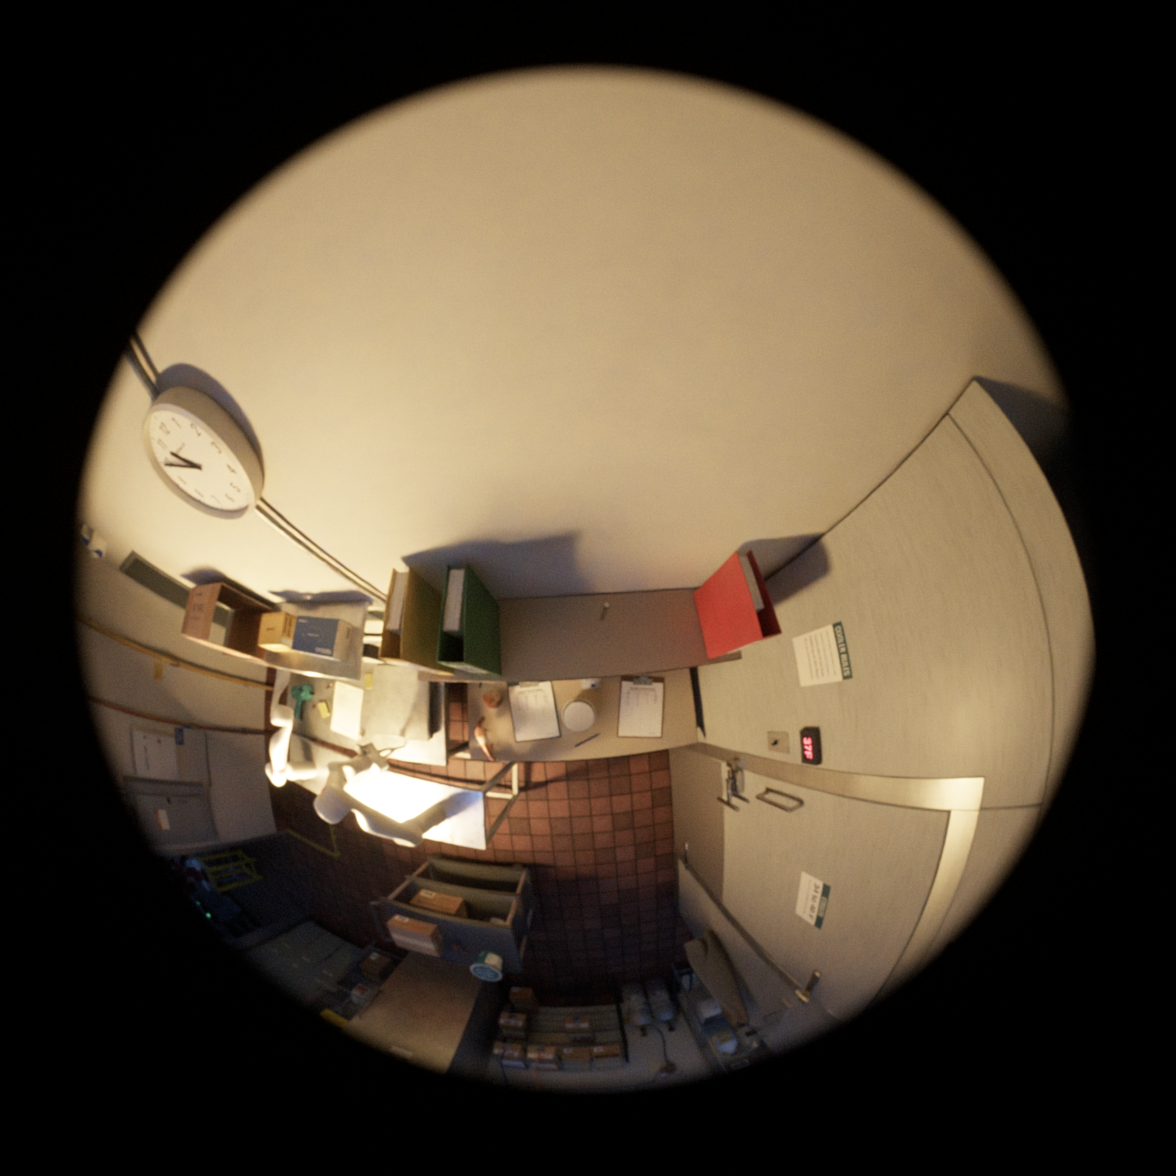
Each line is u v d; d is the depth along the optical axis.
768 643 0.859
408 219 0.073
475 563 0.637
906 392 0.194
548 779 1.797
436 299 0.156
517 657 0.790
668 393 0.285
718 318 0.191
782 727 0.738
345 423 0.250
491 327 0.197
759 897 0.544
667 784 1.795
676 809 1.619
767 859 0.607
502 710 1.324
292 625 0.675
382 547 0.526
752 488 0.449
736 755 0.991
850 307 0.129
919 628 0.310
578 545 0.603
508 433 0.326
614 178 0.069
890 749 0.324
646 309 0.191
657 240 0.124
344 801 0.435
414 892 0.920
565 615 0.845
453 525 0.493
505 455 0.360
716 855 0.963
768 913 0.449
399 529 0.479
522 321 0.197
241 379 0.117
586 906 1.319
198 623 0.391
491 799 1.700
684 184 0.067
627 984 0.798
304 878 0.890
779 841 0.588
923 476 0.274
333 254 0.069
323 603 0.769
